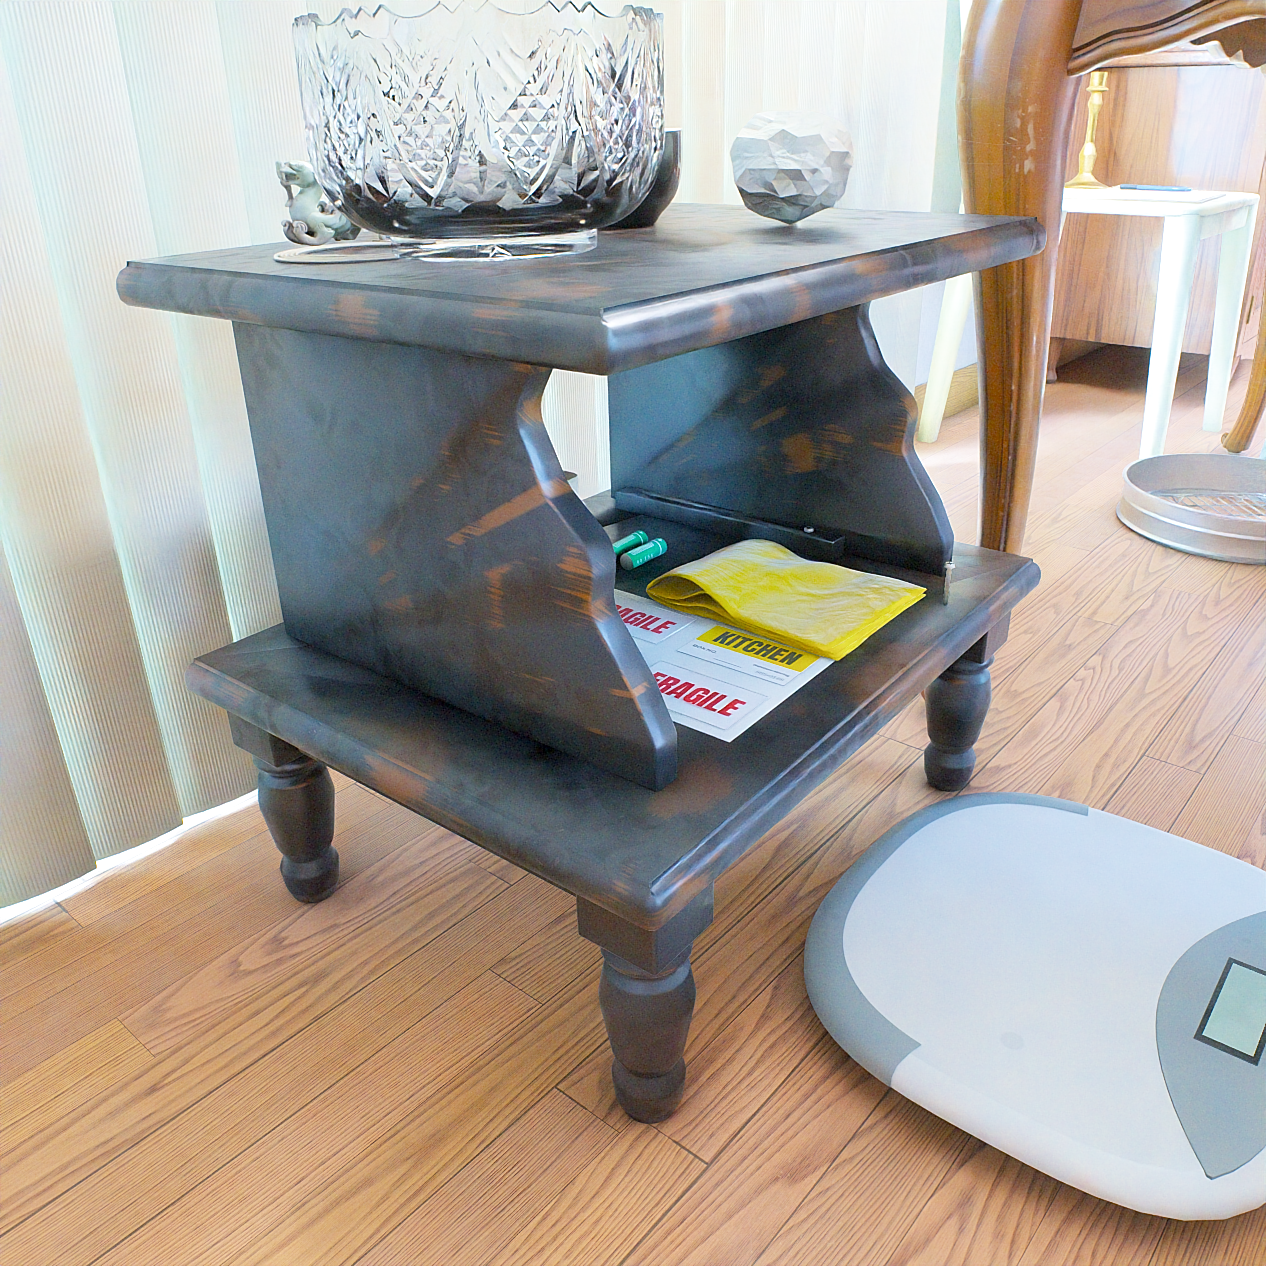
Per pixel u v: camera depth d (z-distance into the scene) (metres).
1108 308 2.303
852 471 0.901
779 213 0.758
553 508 0.582
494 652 0.658
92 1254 0.594
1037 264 0.897
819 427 0.906
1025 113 0.837
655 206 0.770
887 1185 0.626
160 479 0.854
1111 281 2.280
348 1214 0.616
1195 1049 0.654
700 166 1.255
